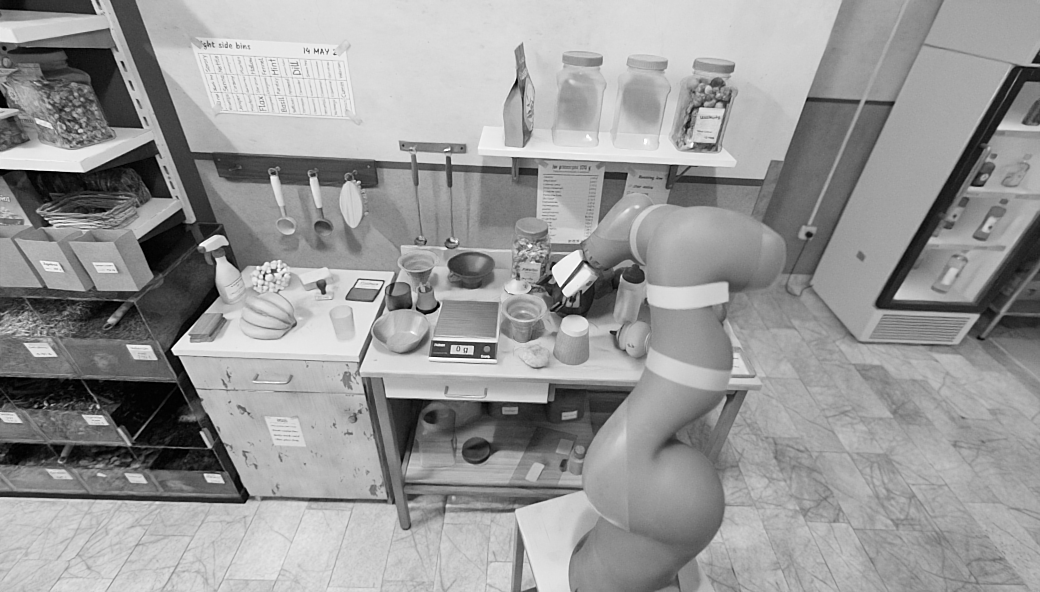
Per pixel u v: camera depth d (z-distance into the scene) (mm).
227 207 1568
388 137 1435
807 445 2162
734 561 1722
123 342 1363
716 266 709
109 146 1262
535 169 1492
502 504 1856
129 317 1418
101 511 1756
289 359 1361
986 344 2835
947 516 1908
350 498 1846
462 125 1414
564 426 1851
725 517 1858
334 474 1681
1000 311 2743
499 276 1644
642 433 760
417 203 1517
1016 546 1820
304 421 1516
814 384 2486
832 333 2848
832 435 2216
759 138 1436
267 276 1509
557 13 1247
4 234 1241
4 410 1579
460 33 1274
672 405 743
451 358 1276
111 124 1413
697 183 1518
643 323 1306
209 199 1552
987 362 2700
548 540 1089
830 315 2998
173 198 1523
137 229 1355
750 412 2306
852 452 2143
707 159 1268
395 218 1591
